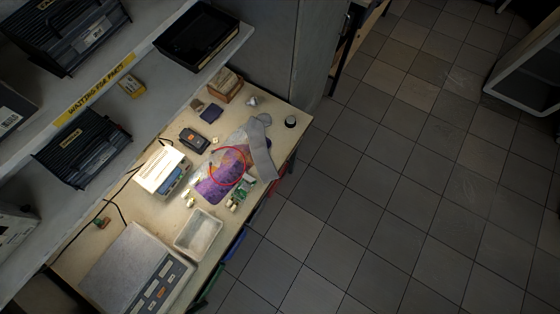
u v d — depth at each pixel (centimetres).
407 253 175.7
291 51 100.9
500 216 185.2
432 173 198.0
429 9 267.9
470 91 227.5
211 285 159.2
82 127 72.1
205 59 87.2
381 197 190.9
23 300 81.7
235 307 163.6
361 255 175.4
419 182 195.2
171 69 89.6
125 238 94.5
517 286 168.1
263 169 113.7
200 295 156.0
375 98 225.1
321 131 212.5
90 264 99.5
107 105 83.9
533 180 195.6
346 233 181.0
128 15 58.7
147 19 61.1
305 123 123.5
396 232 181.1
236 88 126.8
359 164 201.1
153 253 92.5
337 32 140.1
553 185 194.1
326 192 192.6
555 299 164.9
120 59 56.3
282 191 193.0
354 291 166.8
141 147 77.9
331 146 207.2
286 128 122.4
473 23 259.5
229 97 125.4
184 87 86.5
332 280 169.4
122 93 85.7
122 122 81.3
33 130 49.5
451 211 186.7
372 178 196.6
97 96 84.5
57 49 49.9
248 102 125.5
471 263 173.2
